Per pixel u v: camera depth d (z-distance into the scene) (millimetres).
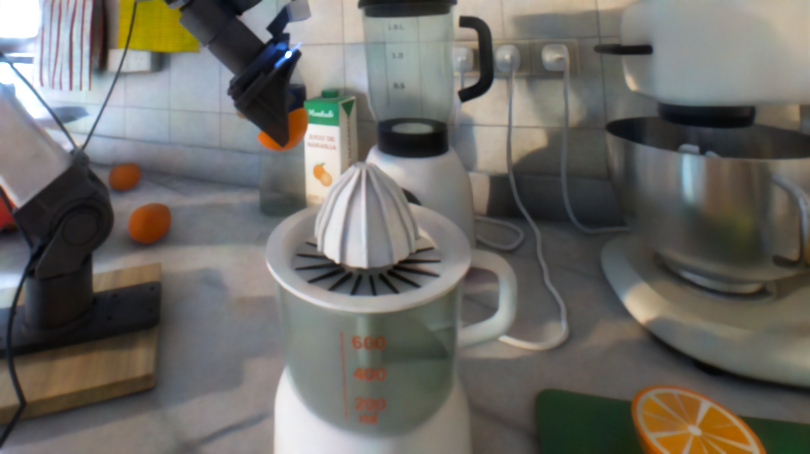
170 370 329
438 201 460
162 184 805
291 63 467
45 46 978
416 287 233
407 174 477
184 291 447
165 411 287
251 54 473
